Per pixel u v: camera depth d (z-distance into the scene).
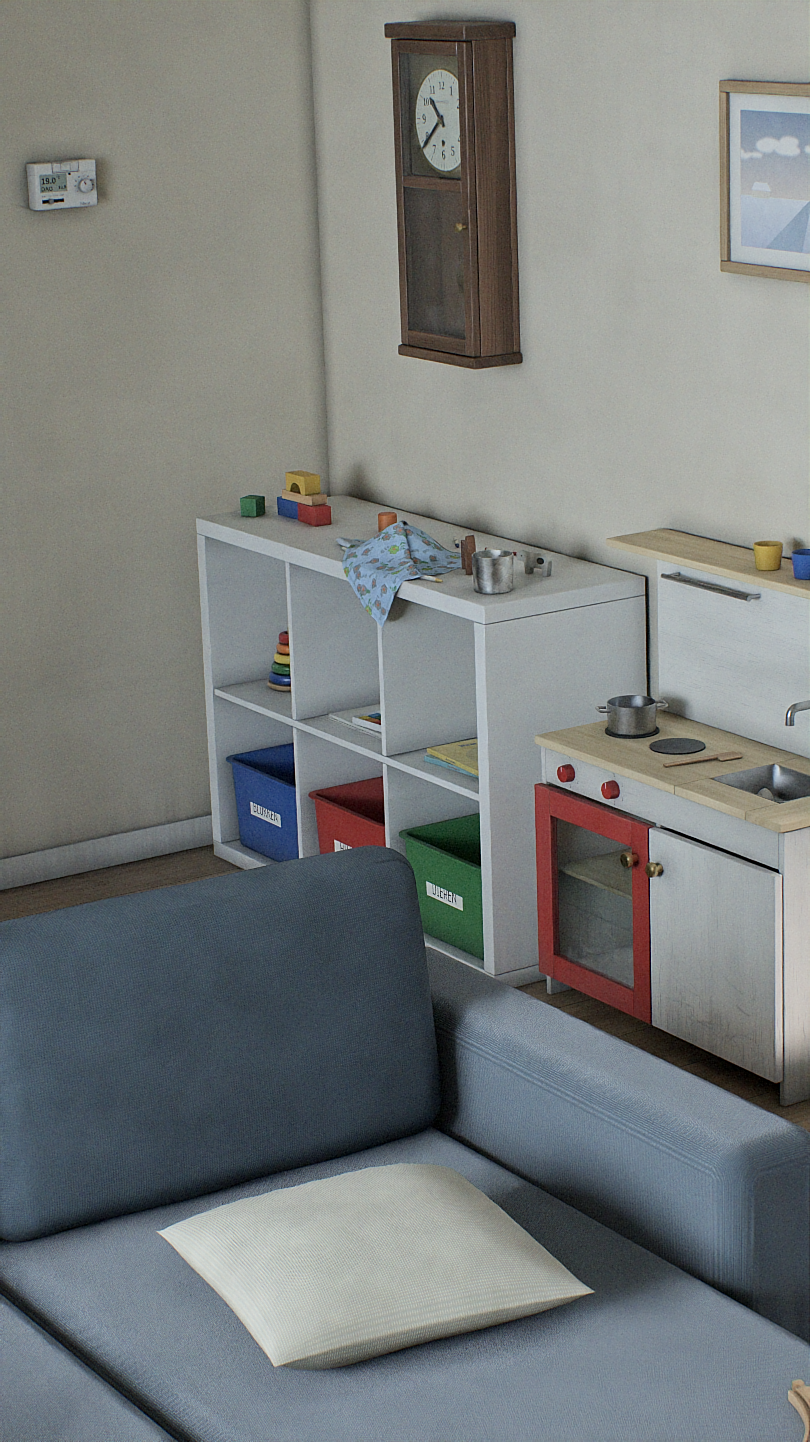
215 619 6.633
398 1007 4.017
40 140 6.303
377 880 4.007
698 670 5.754
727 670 5.677
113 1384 3.512
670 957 5.470
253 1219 3.617
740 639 5.627
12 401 6.390
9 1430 3.351
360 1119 3.993
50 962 3.753
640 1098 3.798
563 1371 3.441
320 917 3.947
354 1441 3.301
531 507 6.189
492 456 6.278
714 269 5.553
